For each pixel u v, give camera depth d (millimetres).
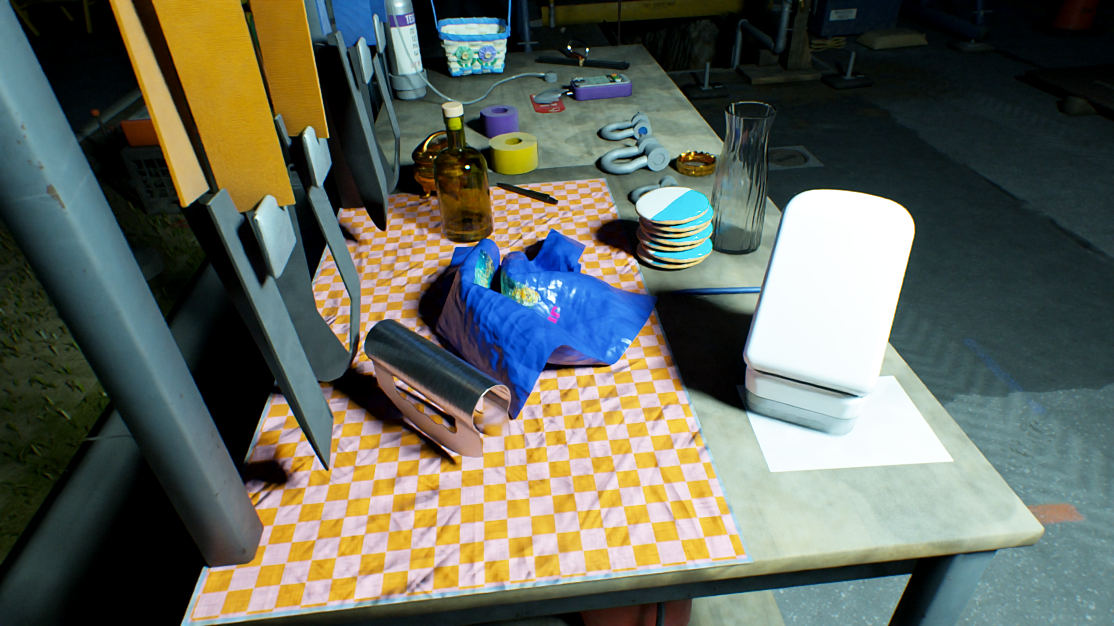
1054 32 5029
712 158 1219
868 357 611
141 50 379
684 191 943
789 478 632
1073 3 4974
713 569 564
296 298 621
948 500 605
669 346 800
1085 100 3643
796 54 4426
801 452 658
